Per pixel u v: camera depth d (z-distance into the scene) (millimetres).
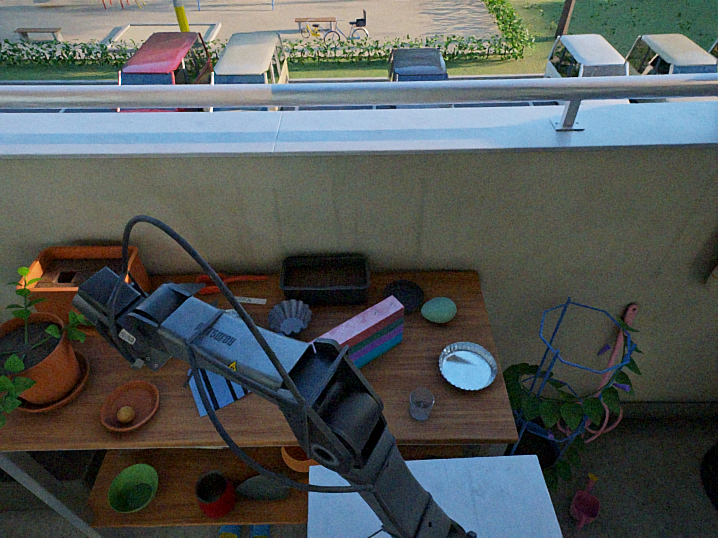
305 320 1102
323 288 1099
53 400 962
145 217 453
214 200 1084
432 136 1014
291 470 1350
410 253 1199
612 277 1259
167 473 1352
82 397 985
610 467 1622
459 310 1130
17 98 976
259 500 1295
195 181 1048
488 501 791
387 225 1135
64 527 1523
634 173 1036
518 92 965
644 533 1482
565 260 1216
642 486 1578
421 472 825
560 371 1567
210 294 1180
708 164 1021
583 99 980
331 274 1165
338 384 528
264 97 971
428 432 917
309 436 487
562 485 1582
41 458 1485
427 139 1006
